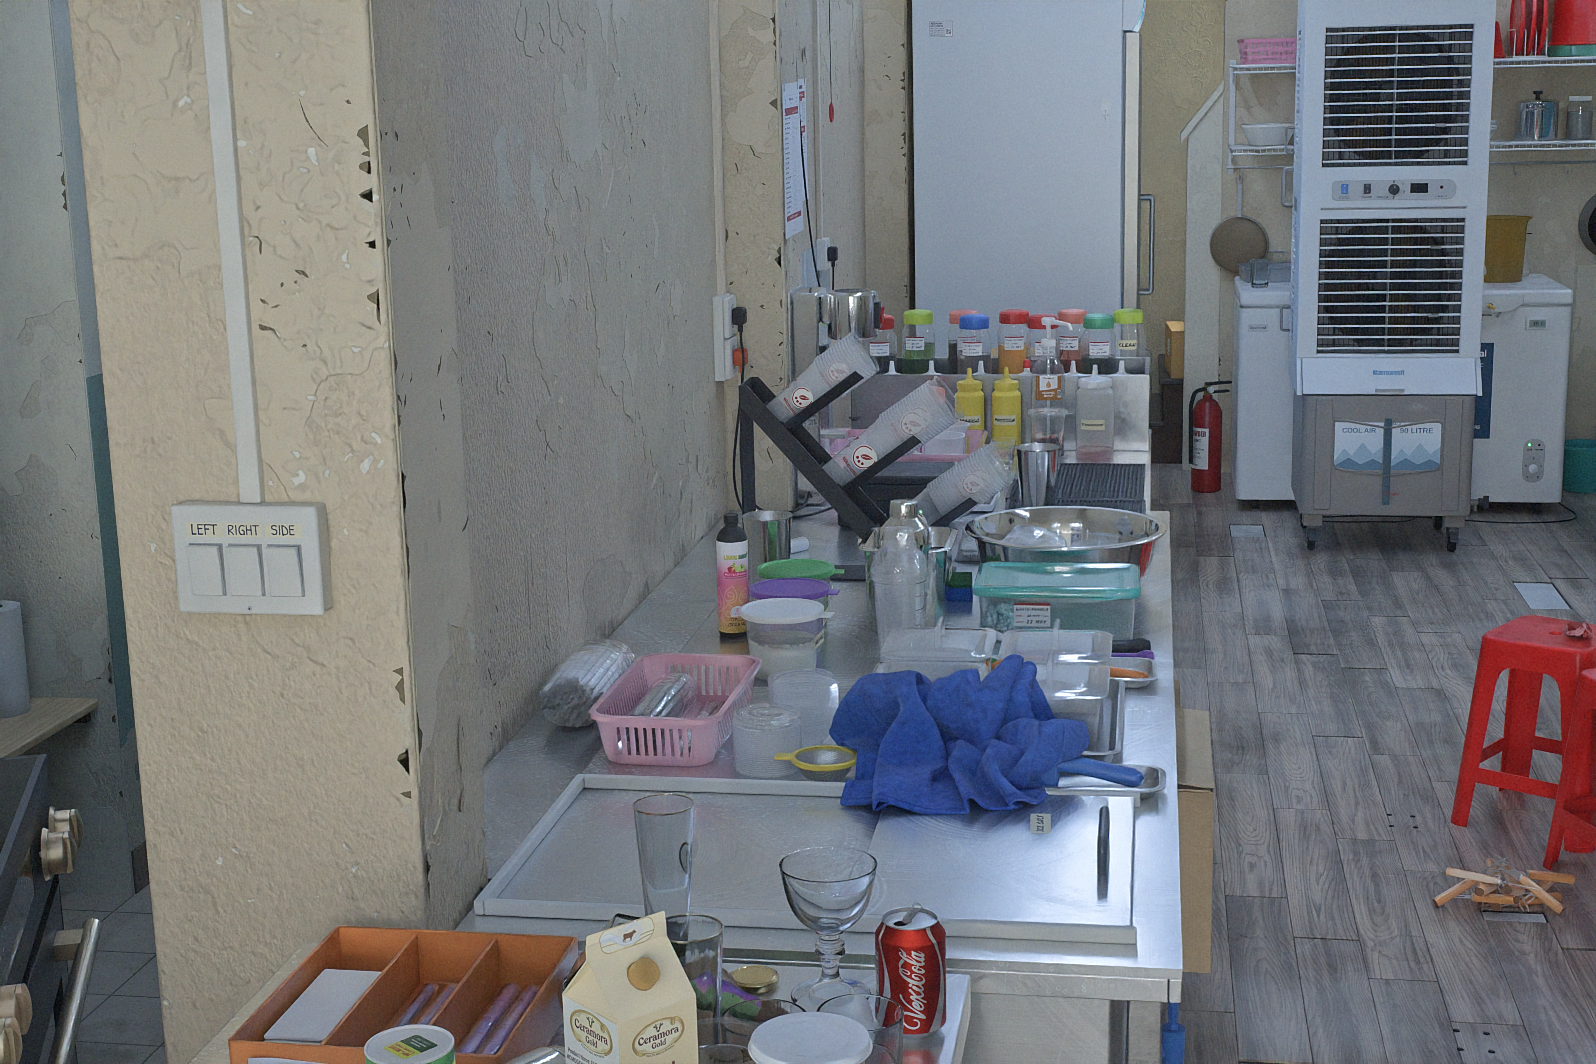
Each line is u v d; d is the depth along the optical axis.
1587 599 6.885
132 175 2.197
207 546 2.227
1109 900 2.392
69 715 4.461
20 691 4.464
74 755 4.617
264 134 2.164
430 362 2.311
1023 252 6.672
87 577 4.523
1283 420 8.237
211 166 2.180
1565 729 4.697
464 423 2.873
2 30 4.293
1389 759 5.363
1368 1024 3.896
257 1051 1.855
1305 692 5.948
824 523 4.497
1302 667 6.193
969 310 5.498
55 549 4.521
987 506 4.556
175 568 2.283
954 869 2.496
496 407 3.012
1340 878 4.593
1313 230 7.428
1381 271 7.550
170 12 2.153
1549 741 5.038
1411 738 5.524
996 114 6.596
